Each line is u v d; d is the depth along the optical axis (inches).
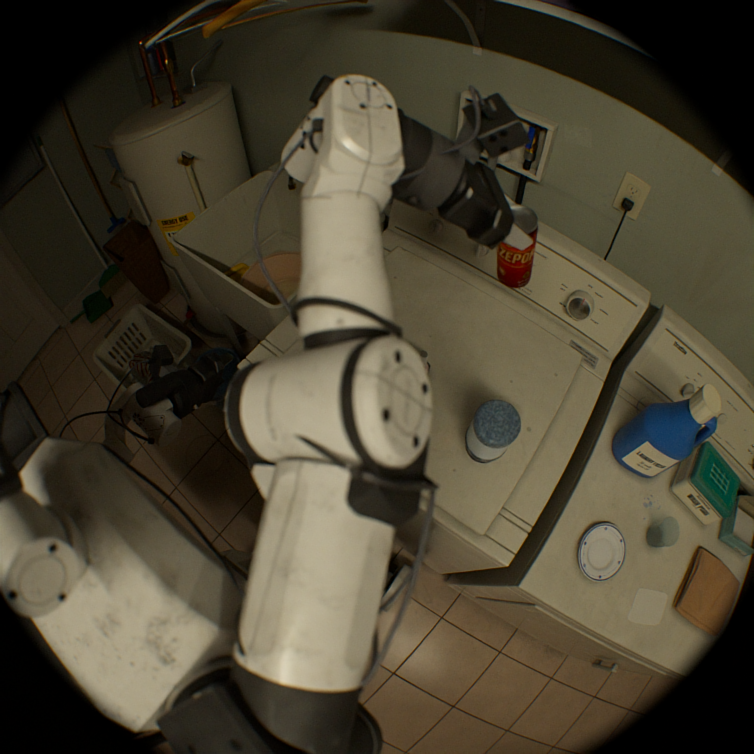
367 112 10.33
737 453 25.85
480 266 36.50
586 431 34.72
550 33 18.93
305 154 12.57
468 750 40.08
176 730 5.87
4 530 4.51
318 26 30.28
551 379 30.69
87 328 81.46
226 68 43.03
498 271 20.90
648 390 31.04
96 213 73.89
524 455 27.77
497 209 14.56
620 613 21.93
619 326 30.31
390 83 33.68
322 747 6.15
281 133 50.38
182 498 62.44
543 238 30.84
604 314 30.77
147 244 69.65
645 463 25.32
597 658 31.36
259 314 42.31
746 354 26.35
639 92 18.20
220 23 16.23
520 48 22.12
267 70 40.22
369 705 45.85
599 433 29.64
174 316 81.48
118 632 7.20
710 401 18.35
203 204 48.33
